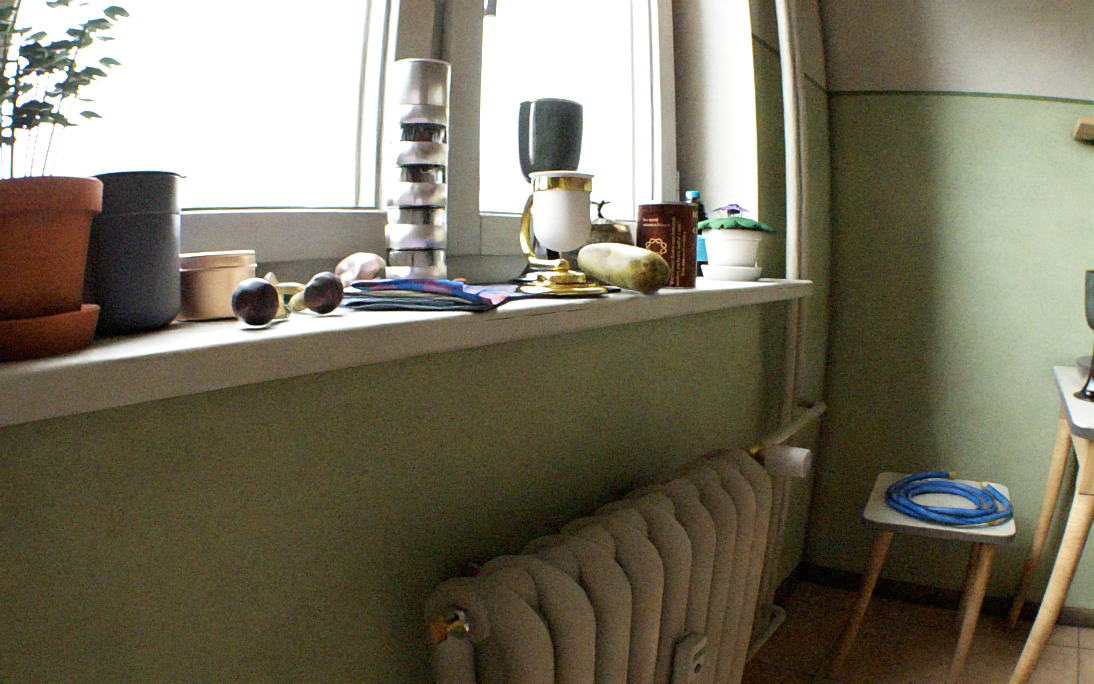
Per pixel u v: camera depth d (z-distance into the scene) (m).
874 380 1.576
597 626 0.598
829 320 1.629
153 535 0.406
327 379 0.526
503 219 0.870
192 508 0.434
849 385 1.620
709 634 0.810
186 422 0.427
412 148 0.607
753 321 1.209
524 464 0.738
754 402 1.261
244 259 0.475
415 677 0.632
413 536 0.618
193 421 0.432
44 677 0.317
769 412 1.338
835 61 1.485
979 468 1.423
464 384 0.652
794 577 1.693
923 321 1.477
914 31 1.334
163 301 0.401
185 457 0.428
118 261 0.368
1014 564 1.370
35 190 0.265
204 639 0.438
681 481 0.798
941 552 1.500
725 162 1.198
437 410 0.627
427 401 0.616
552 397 0.763
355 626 0.566
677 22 1.196
